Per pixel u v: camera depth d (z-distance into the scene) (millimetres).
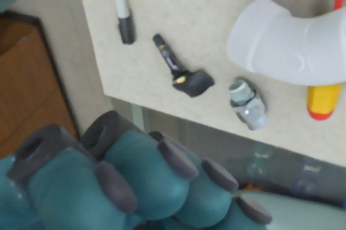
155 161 59
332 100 310
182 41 359
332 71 225
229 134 750
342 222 413
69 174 51
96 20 389
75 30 1745
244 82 348
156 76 412
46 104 1954
